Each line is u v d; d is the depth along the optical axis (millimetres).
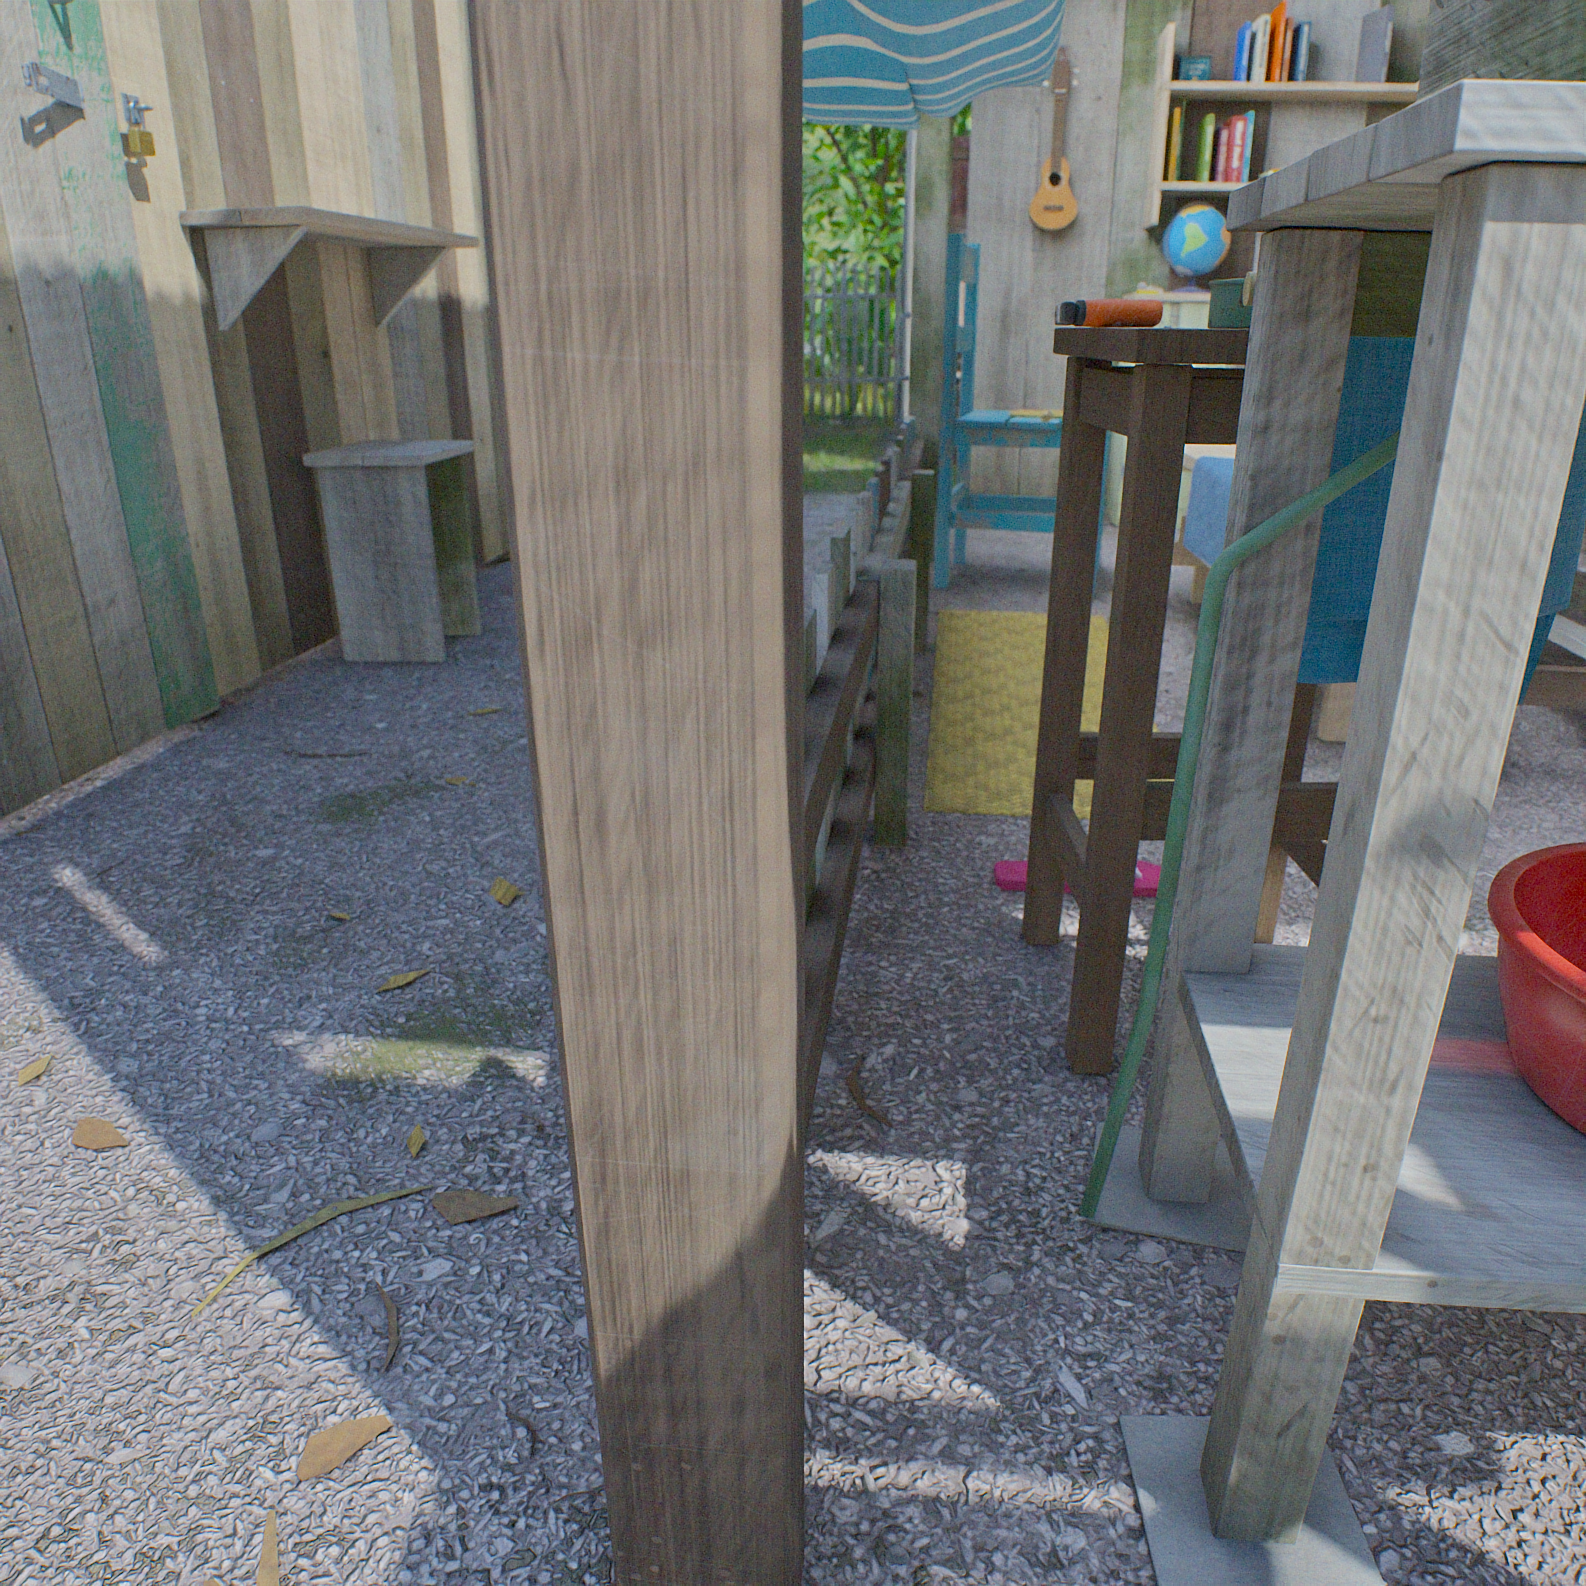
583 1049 455
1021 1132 1068
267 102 2247
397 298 2711
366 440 2736
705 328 348
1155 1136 954
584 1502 723
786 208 374
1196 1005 843
